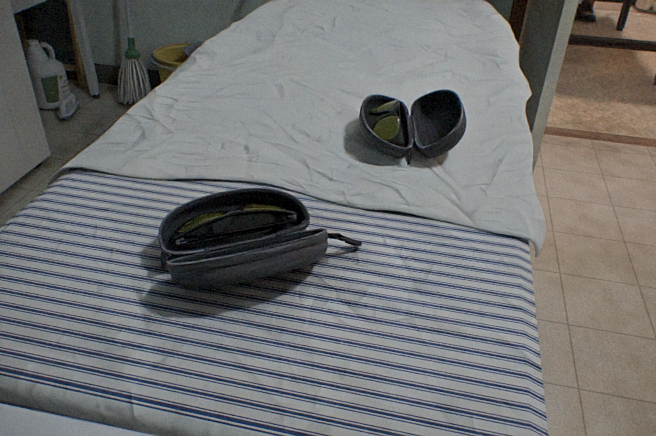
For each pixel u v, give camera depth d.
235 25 0.817
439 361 0.326
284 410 0.297
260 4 2.572
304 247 0.356
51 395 0.303
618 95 3.017
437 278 0.385
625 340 1.586
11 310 0.350
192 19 2.681
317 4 0.928
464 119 0.506
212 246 0.401
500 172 0.499
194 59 0.706
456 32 0.825
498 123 0.580
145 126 0.555
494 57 0.730
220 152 0.515
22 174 2.139
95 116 2.649
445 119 0.551
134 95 2.699
